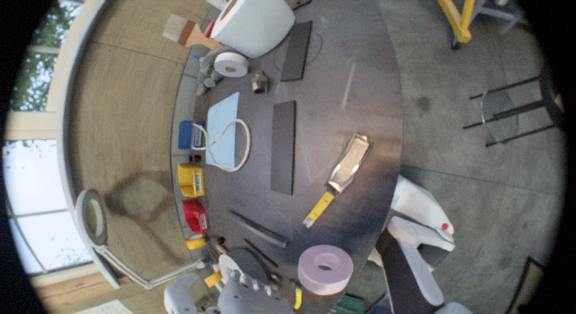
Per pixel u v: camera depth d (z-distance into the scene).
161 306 0.230
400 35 0.487
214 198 0.342
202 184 0.392
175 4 0.175
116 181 0.211
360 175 0.128
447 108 0.405
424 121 0.545
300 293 0.170
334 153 0.145
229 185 0.280
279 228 0.199
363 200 0.126
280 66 0.182
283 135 0.178
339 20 0.113
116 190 0.209
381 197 0.113
